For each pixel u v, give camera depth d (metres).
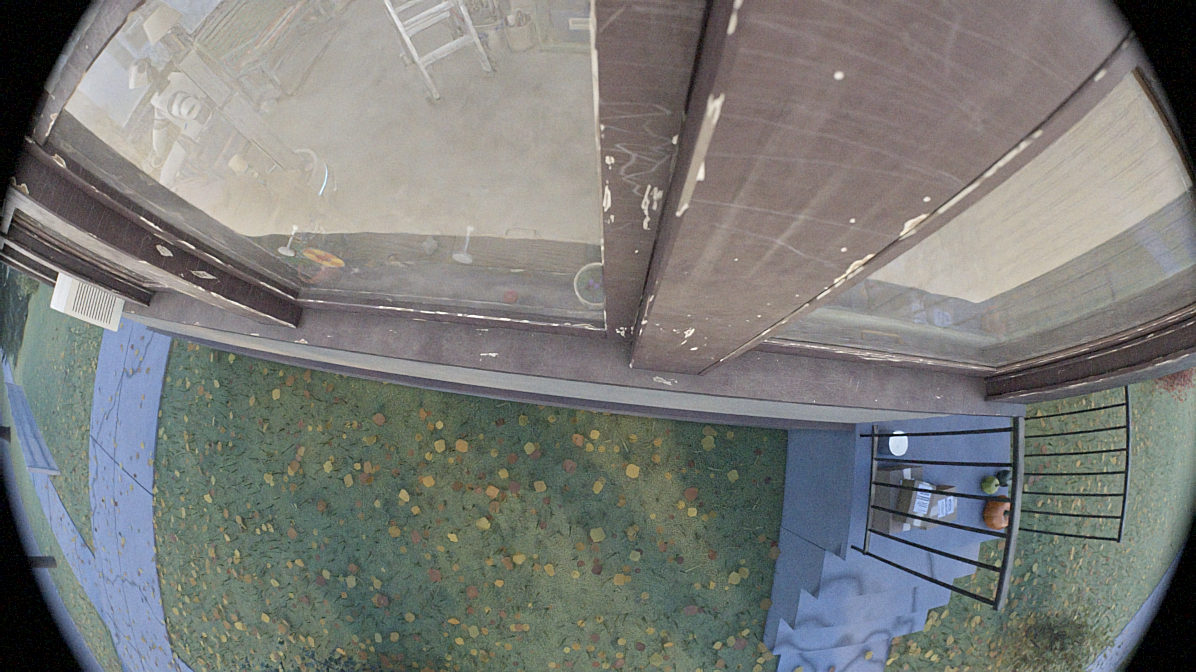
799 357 0.739
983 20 0.054
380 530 2.191
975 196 0.129
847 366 0.732
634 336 0.647
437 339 0.763
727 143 0.144
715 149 0.149
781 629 1.846
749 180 0.165
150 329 1.810
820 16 0.080
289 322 0.749
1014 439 0.718
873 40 0.081
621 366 0.742
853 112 0.112
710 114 0.133
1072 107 0.057
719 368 0.737
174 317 0.802
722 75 0.113
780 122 0.127
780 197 0.173
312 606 2.033
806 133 0.129
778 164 0.150
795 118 0.123
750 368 0.736
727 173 0.163
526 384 1.307
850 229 0.186
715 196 0.182
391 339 0.765
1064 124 0.066
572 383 1.084
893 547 1.433
